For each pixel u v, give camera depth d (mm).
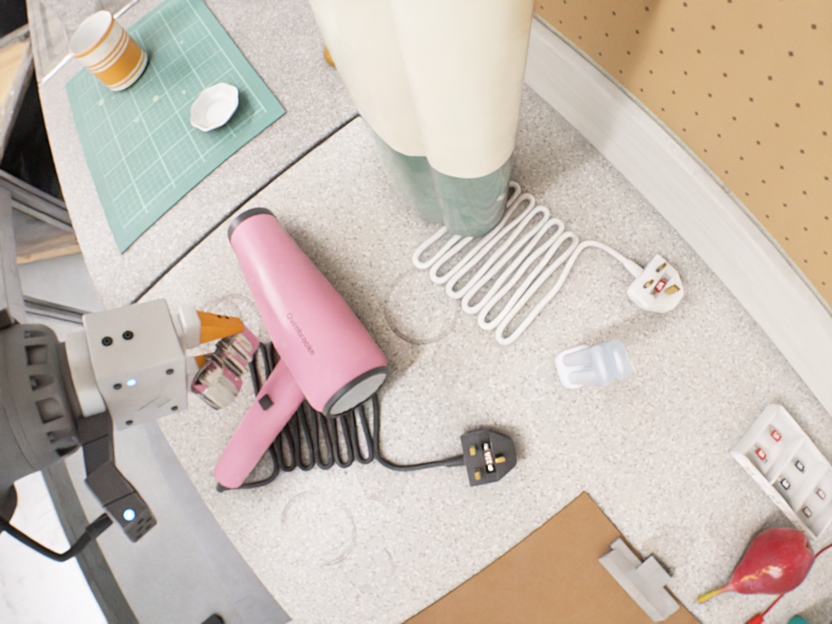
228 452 354
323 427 396
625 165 451
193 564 1110
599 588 356
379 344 423
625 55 330
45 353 199
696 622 341
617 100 391
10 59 1082
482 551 371
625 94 397
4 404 165
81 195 471
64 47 561
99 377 214
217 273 442
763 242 355
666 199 429
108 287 437
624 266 442
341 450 396
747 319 426
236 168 475
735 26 228
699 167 373
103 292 436
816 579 347
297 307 350
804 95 219
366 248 448
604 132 441
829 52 187
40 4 600
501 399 409
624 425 401
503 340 418
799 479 377
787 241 311
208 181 471
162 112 497
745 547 363
